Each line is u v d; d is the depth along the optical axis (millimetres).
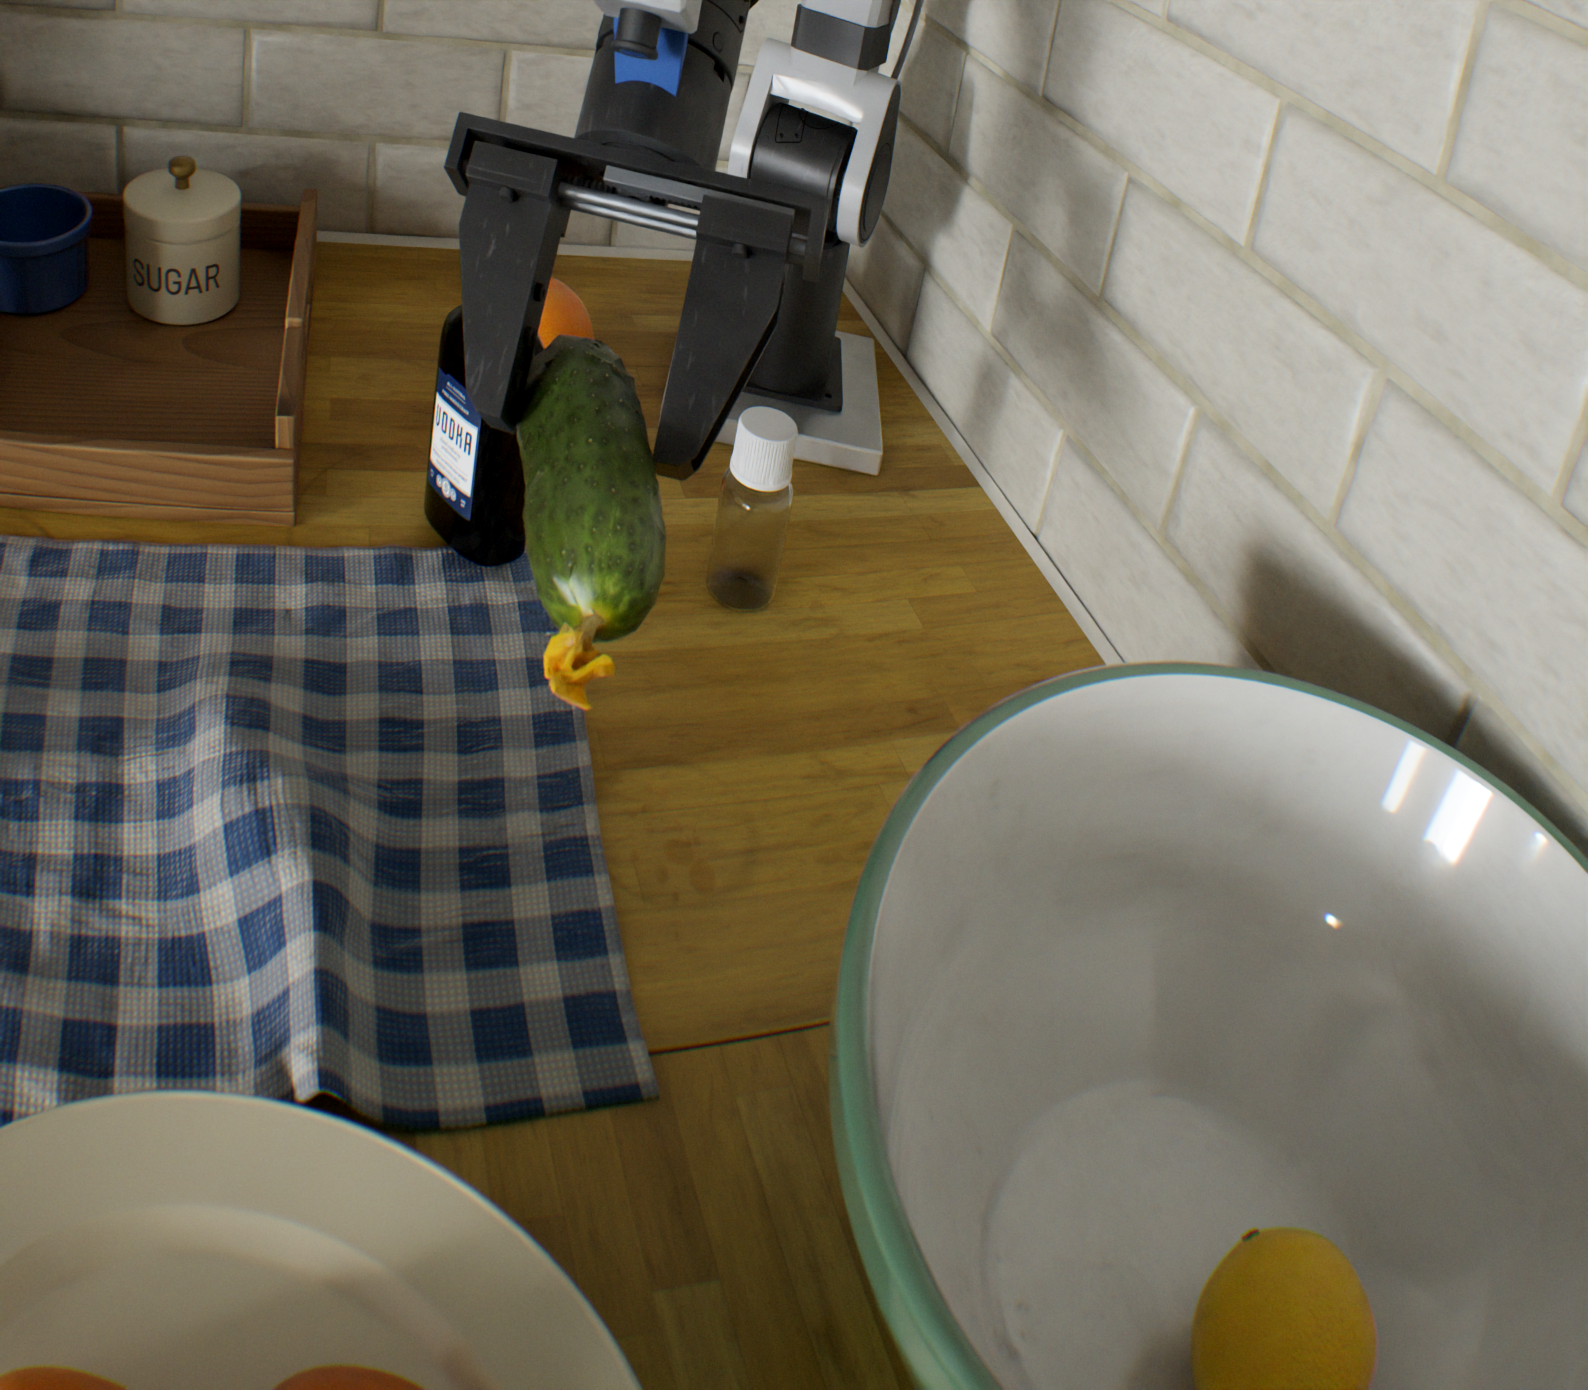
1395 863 334
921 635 584
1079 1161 317
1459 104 394
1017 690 555
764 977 392
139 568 510
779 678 541
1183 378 554
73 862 362
